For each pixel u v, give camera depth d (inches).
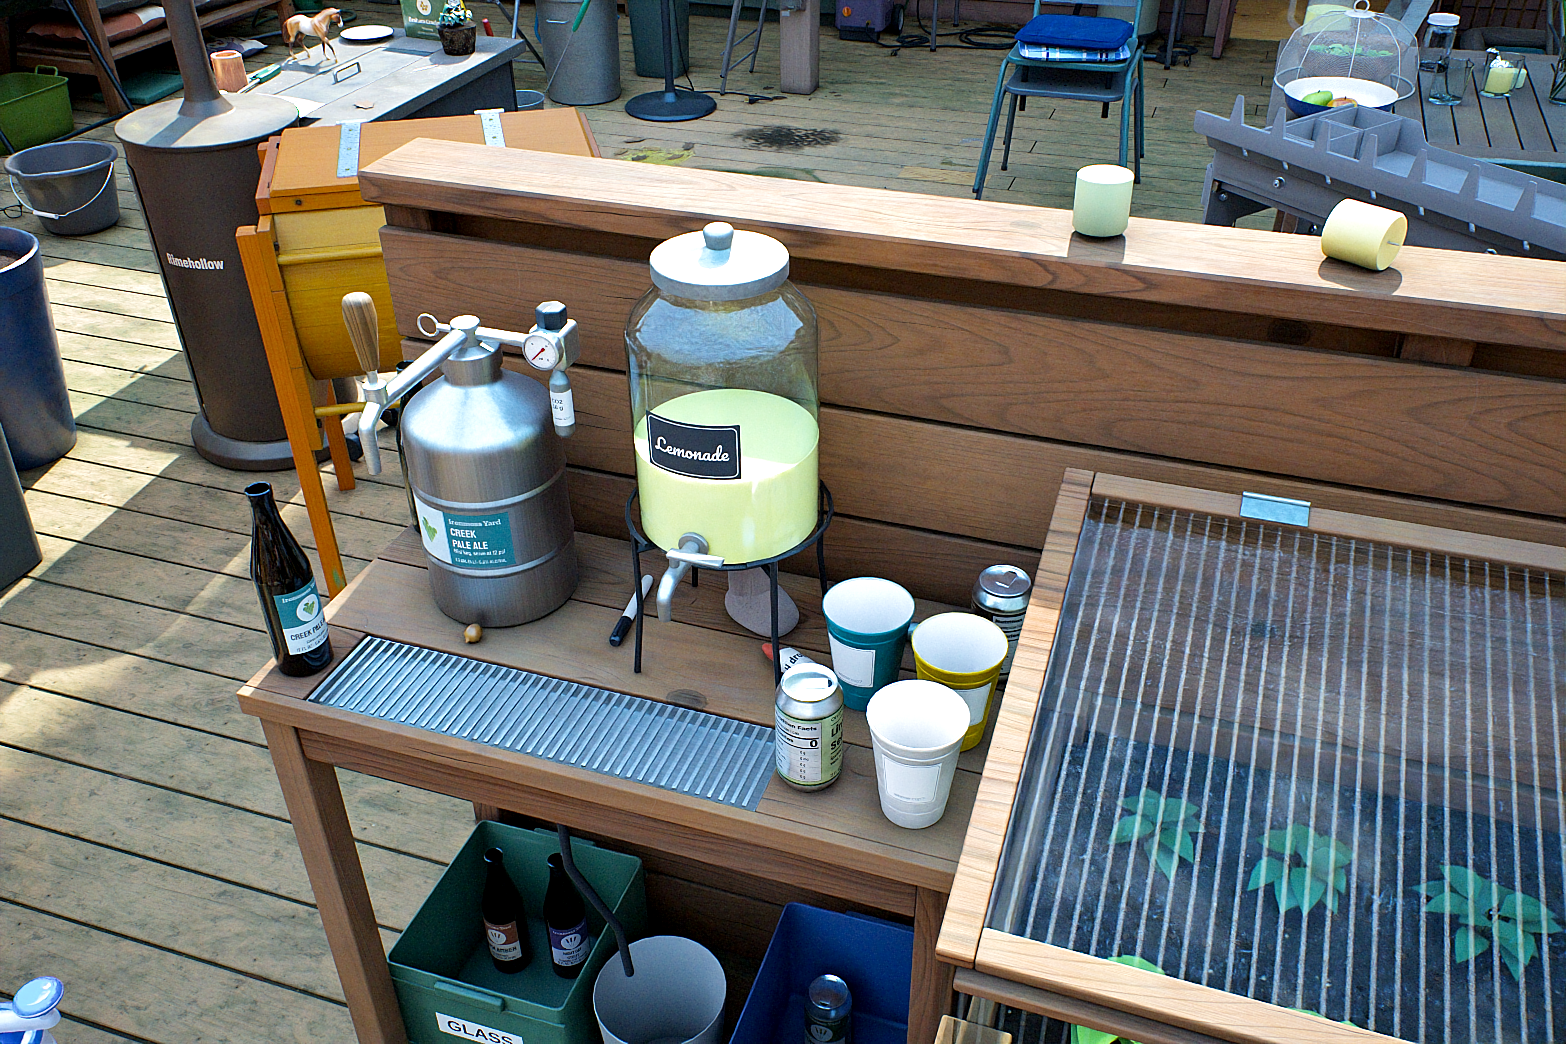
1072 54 171.43
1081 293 51.20
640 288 58.38
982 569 60.58
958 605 62.14
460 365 55.27
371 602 62.43
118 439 137.50
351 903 65.40
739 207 55.21
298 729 58.54
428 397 56.69
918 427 57.59
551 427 57.43
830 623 53.66
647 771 54.43
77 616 113.19
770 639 59.92
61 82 214.54
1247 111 223.52
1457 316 47.06
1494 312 46.59
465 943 79.43
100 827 93.46
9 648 109.76
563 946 77.25
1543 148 119.55
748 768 53.22
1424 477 51.42
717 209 55.05
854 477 60.11
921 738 51.32
